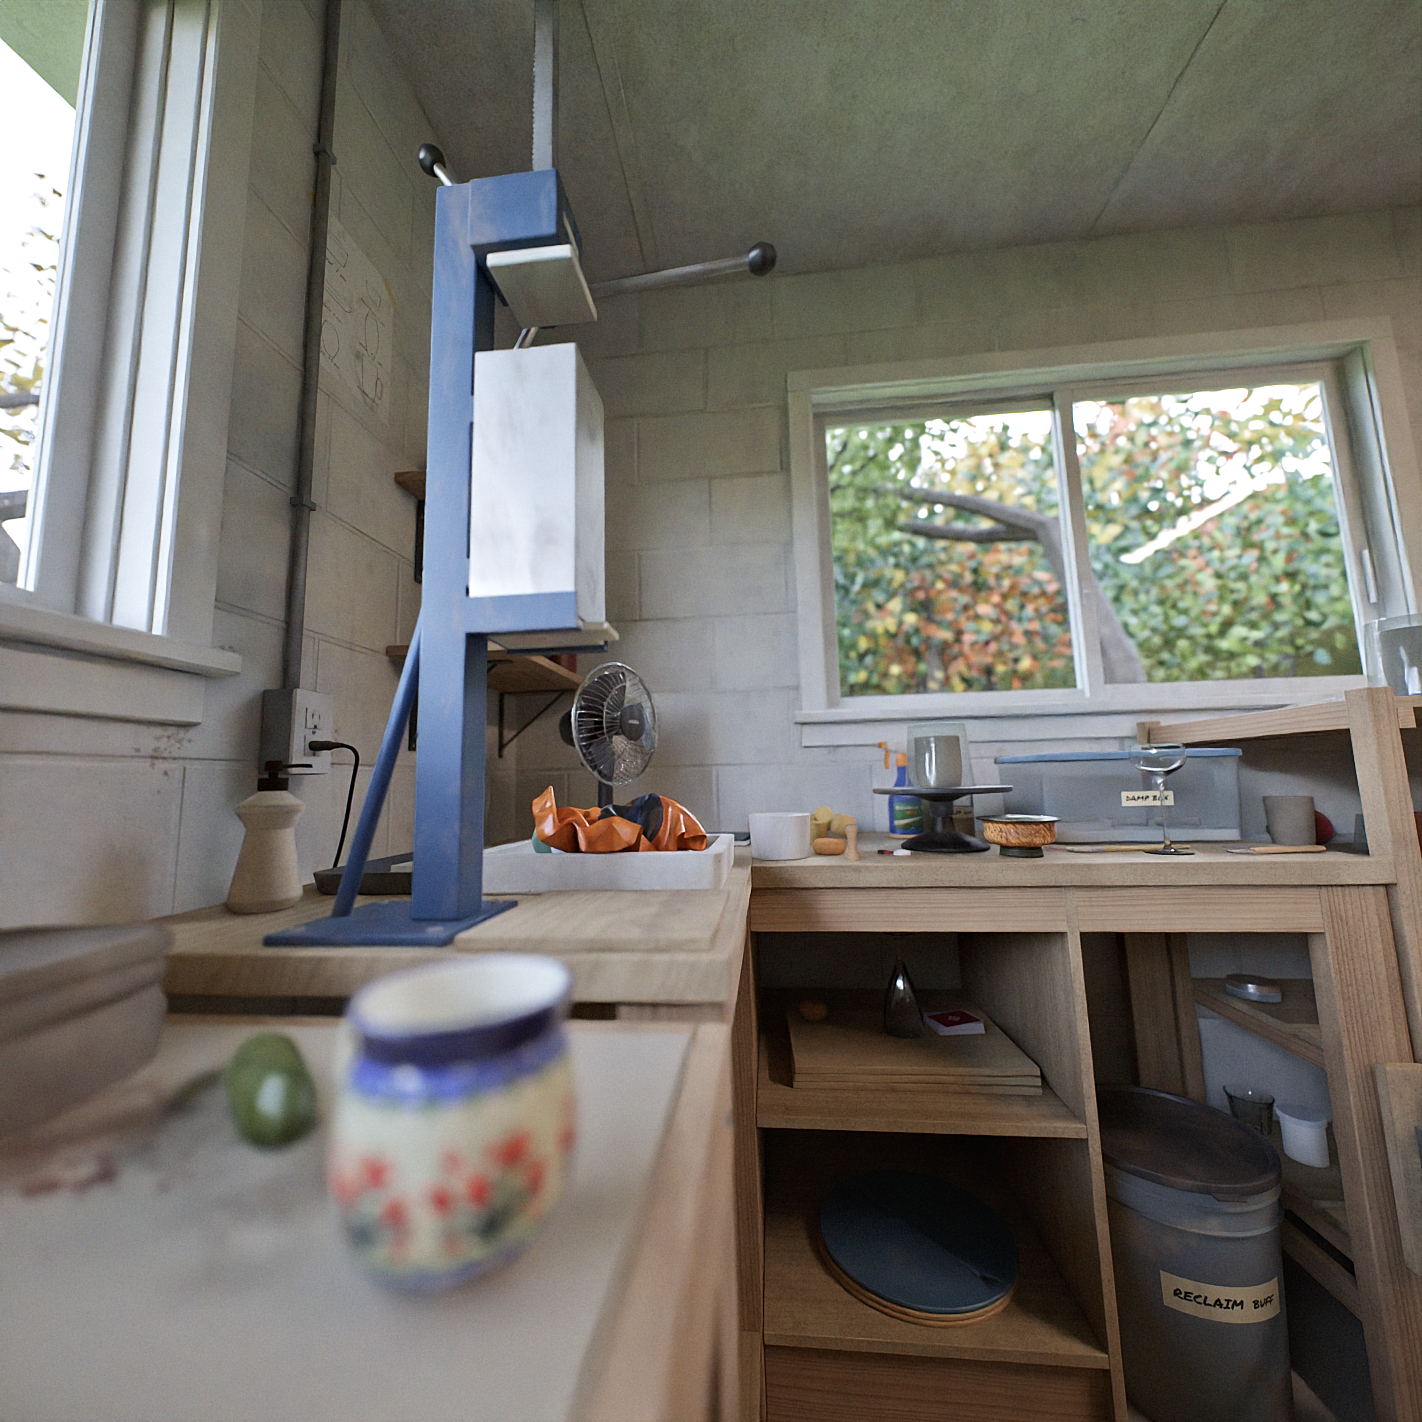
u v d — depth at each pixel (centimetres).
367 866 91.3
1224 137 141.8
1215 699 145.7
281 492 89.0
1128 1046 141.0
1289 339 156.9
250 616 82.8
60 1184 27.9
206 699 75.8
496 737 156.1
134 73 78.0
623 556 171.3
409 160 126.0
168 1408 17.7
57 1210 26.3
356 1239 20.3
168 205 75.8
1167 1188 91.7
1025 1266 101.4
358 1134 20.8
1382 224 159.8
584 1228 24.4
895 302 171.8
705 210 156.8
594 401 67.6
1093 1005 144.4
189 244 75.3
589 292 69.5
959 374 165.3
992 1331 89.7
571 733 132.2
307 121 97.1
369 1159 20.3
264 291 87.3
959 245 169.0
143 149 76.3
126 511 70.9
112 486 70.6
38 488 66.8
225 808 77.9
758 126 136.9
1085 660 159.2
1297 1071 138.3
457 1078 21.1
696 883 74.0
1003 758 135.6
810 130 138.0
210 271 76.6
